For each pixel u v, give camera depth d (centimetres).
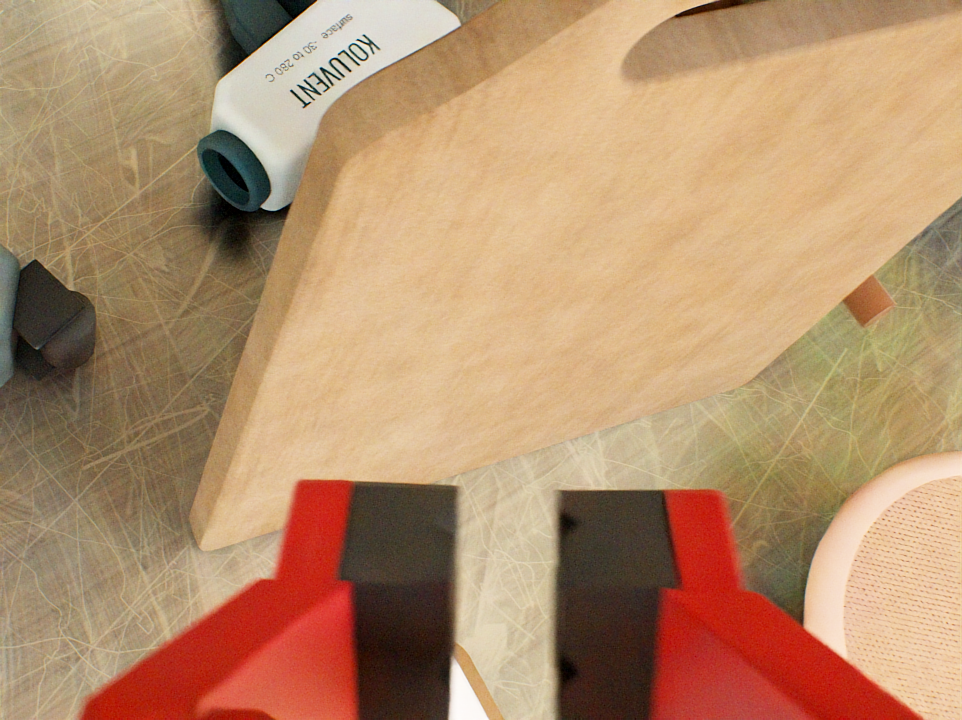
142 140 59.3
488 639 55.6
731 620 12.0
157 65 60.6
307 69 57.3
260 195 56.6
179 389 56.0
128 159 58.8
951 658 54.9
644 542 13.0
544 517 57.8
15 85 58.8
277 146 55.7
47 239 56.8
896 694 53.9
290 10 60.0
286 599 12.2
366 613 12.6
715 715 12.1
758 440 61.4
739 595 12.3
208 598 53.5
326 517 13.2
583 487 58.7
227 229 58.8
